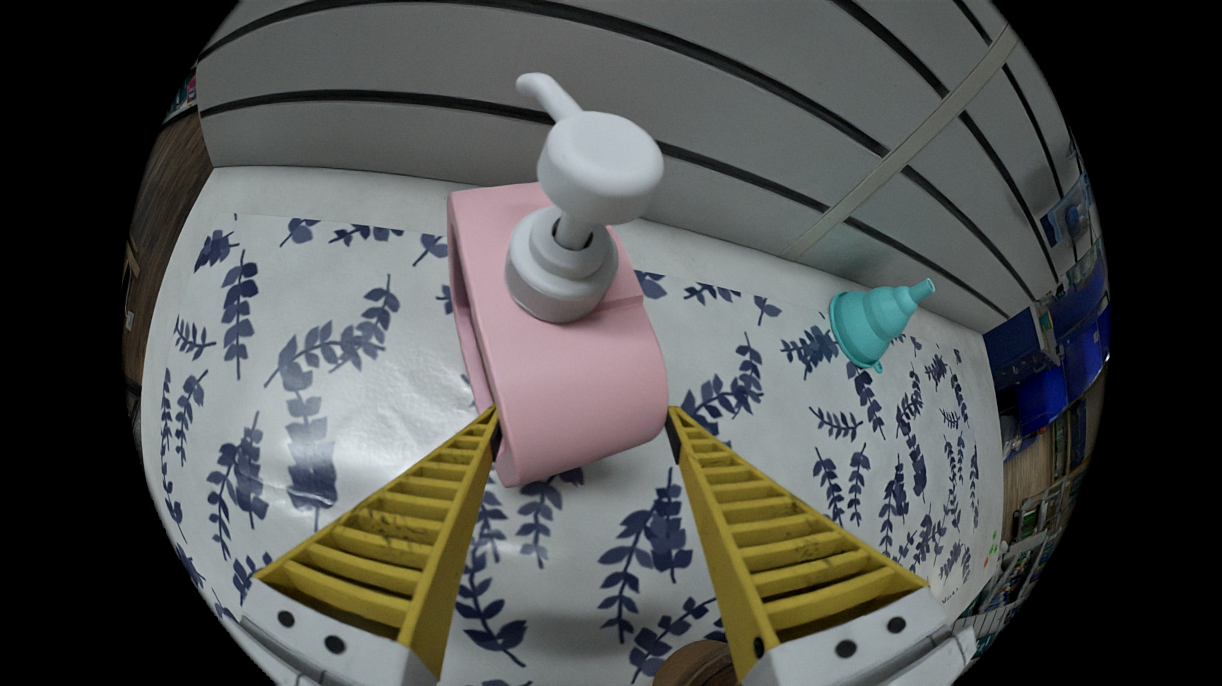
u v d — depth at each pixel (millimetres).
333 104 192
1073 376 1202
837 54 168
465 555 81
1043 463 2830
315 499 162
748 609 57
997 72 120
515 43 178
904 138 213
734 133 236
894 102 188
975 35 105
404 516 75
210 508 120
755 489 95
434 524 75
